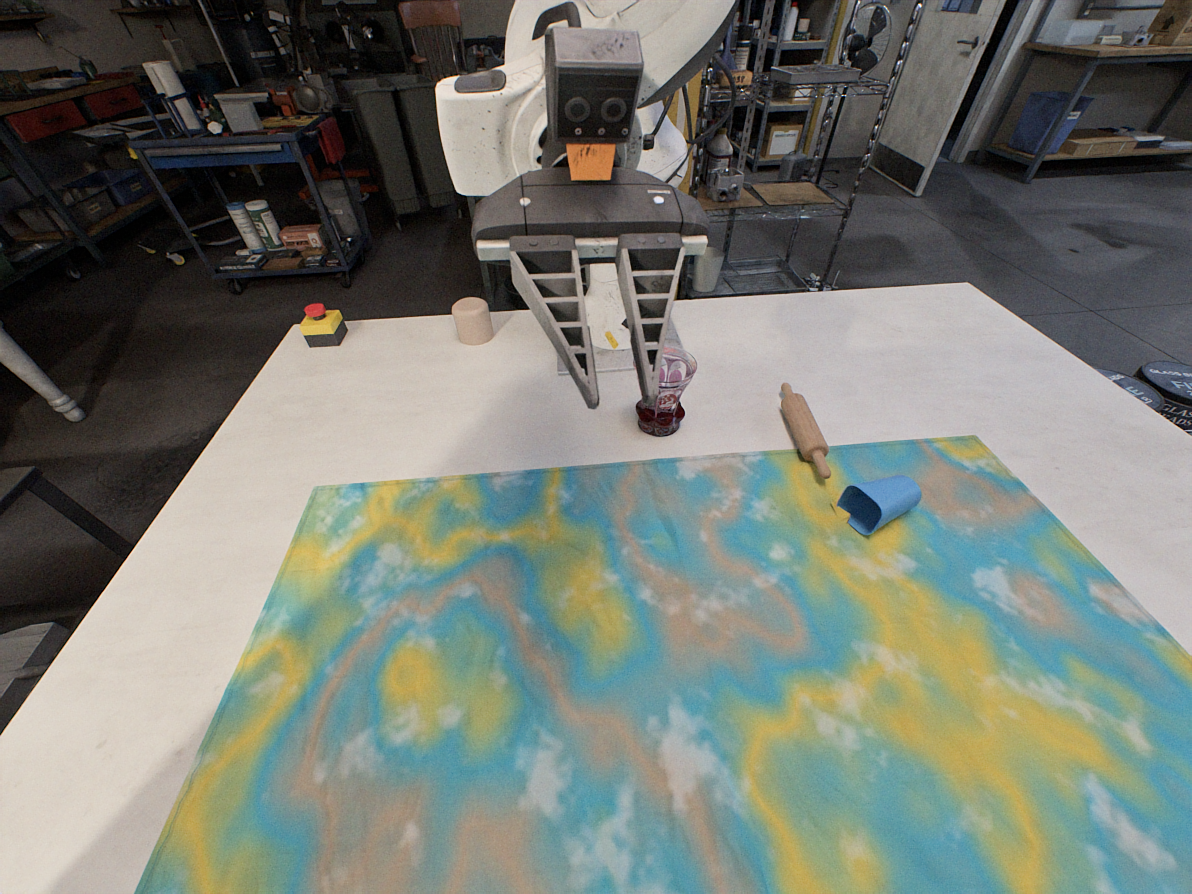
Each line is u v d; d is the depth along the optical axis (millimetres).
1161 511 686
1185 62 3838
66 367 2349
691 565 636
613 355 986
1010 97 4162
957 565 629
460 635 574
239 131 2426
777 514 695
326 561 652
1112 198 3796
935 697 515
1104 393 880
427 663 551
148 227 3749
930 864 418
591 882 414
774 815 445
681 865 421
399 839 438
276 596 616
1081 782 458
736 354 996
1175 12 3499
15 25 3177
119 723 513
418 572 637
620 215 257
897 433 814
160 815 455
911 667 538
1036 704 508
